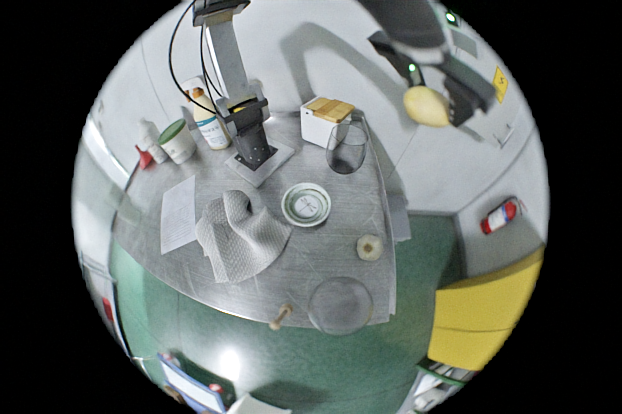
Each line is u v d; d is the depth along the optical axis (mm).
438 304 721
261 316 210
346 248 274
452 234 1084
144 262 221
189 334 628
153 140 311
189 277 229
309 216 295
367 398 357
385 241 278
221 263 225
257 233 253
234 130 246
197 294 214
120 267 698
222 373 479
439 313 662
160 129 456
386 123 487
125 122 282
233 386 408
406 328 728
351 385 491
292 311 218
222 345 650
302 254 268
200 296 213
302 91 412
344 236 285
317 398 417
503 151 310
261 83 378
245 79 198
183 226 284
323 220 300
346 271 253
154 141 317
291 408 317
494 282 269
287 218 277
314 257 266
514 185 313
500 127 155
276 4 117
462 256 914
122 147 431
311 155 385
